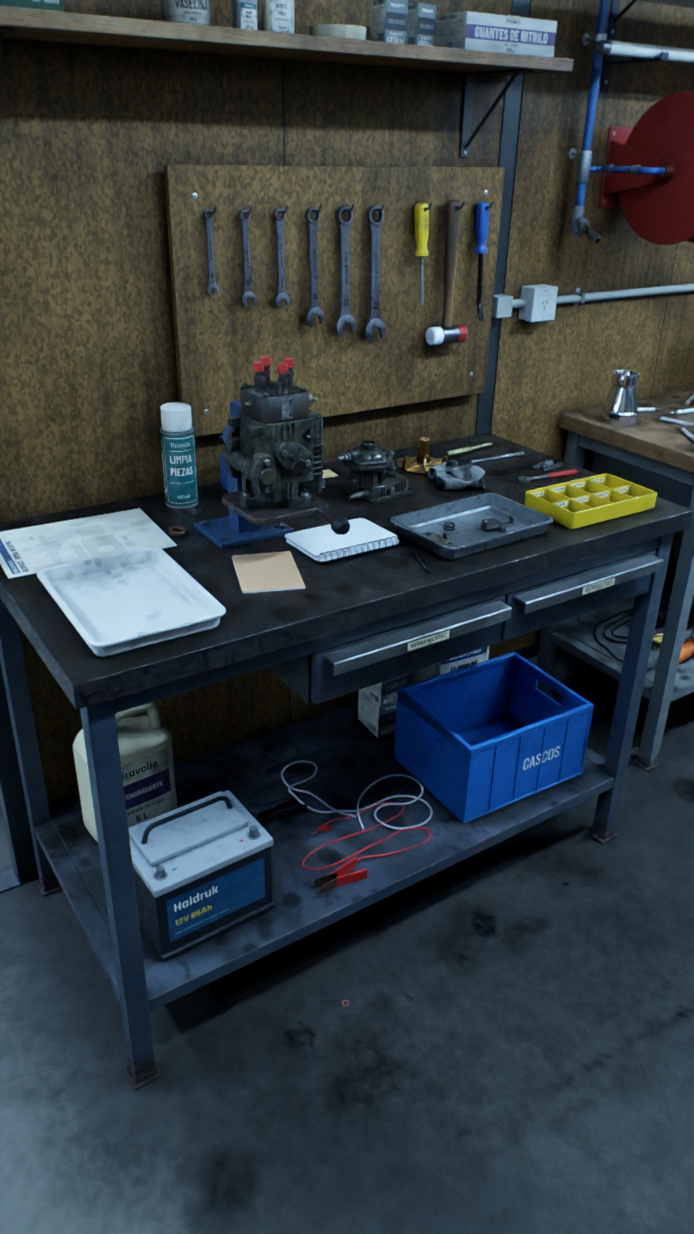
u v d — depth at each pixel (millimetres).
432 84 1870
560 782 2142
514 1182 1512
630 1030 1777
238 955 1671
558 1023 1788
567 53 2021
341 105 1780
